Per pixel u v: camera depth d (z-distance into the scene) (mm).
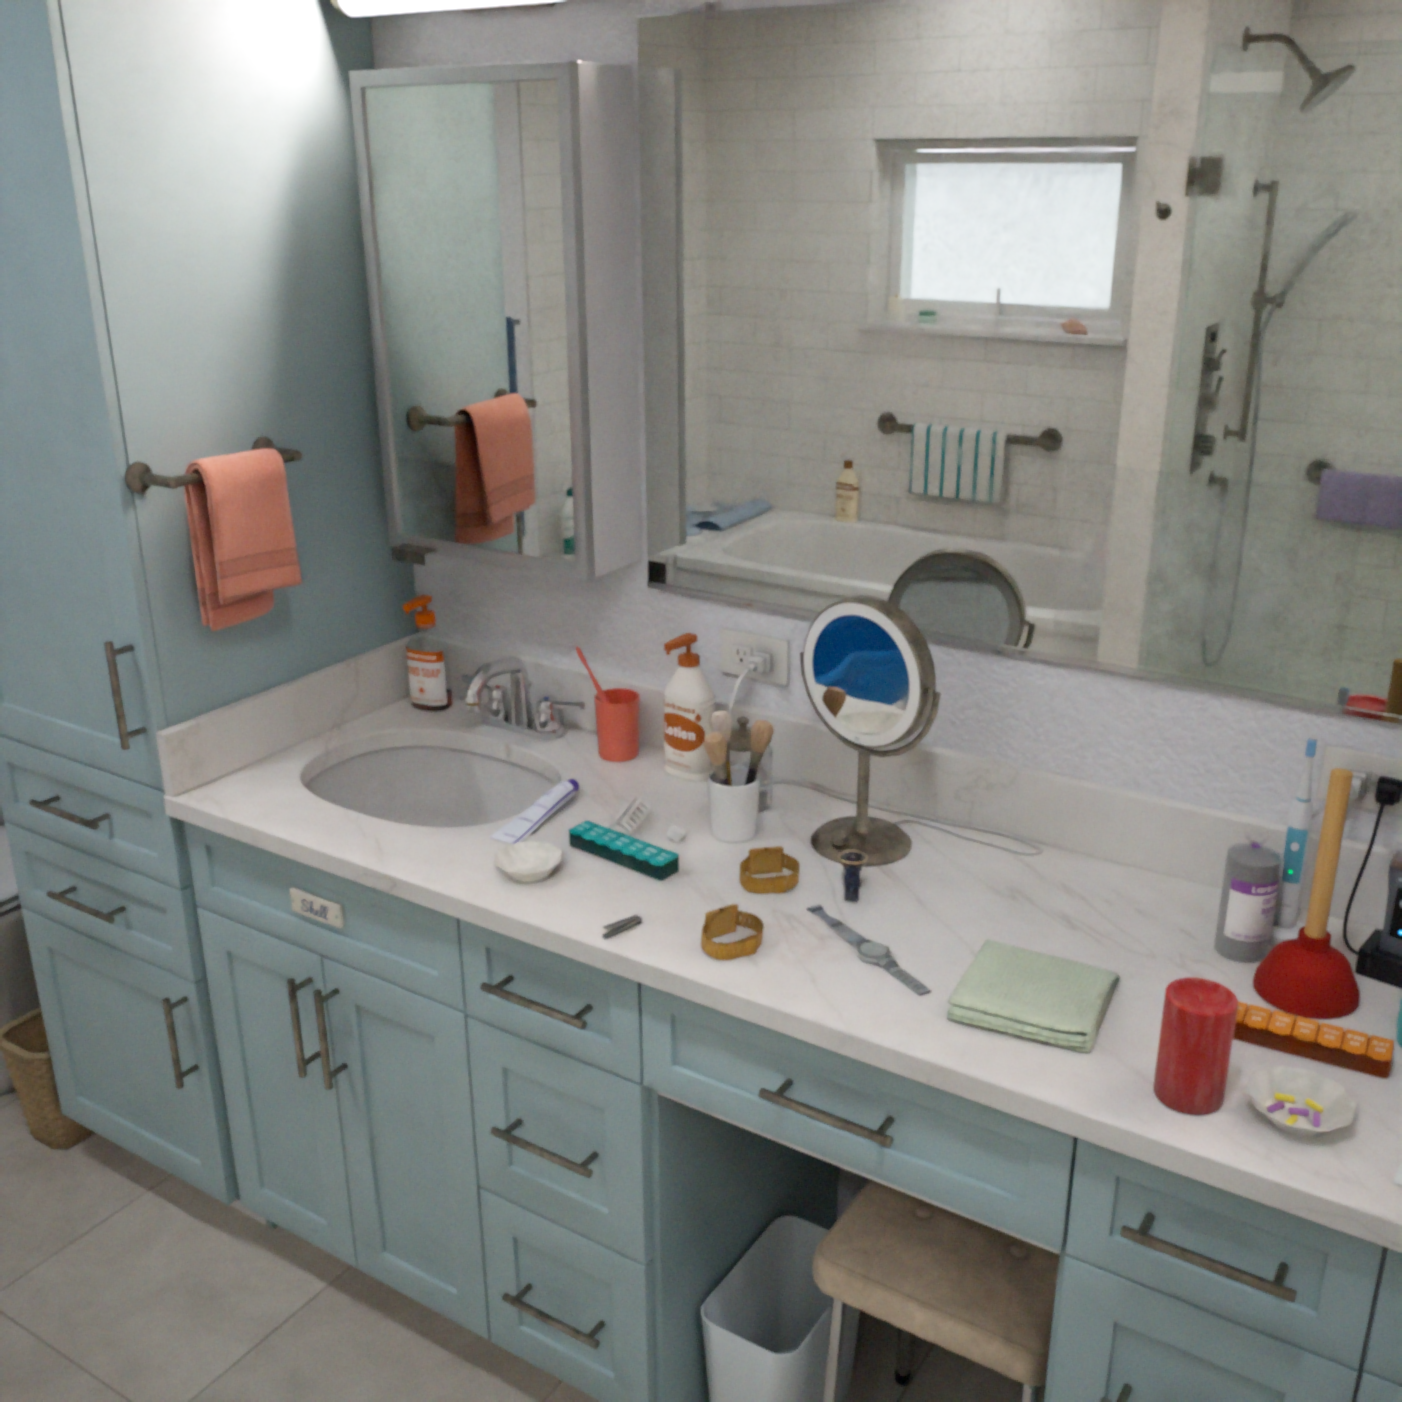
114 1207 2547
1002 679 1930
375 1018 2040
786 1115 1651
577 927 1746
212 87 1965
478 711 2232
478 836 1981
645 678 2271
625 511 2140
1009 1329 1694
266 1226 2500
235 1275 2391
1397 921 1603
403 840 1970
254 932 2128
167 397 1997
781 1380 1926
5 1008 2796
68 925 2401
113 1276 2390
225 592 2020
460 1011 1923
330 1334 2270
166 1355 2232
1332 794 1511
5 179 1904
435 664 2389
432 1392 2162
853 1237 1833
